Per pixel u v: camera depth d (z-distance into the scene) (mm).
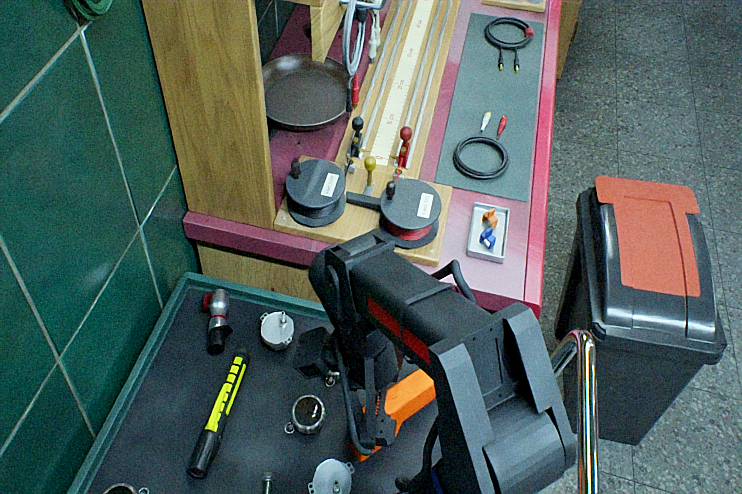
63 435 845
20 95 671
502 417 489
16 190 684
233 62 867
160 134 955
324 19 803
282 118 1226
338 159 1143
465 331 482
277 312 1041
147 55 889
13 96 660
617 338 1453
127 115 862
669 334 1457
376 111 1221
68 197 768
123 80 841
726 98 2733
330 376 958
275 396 949
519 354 481
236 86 891
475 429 463
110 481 873
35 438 789
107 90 810
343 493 832
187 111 943
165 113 960
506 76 1325
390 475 880
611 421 1723
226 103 914
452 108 1260
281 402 943
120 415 923
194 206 1068
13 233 690
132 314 962
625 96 2741
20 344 732
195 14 837
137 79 873
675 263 1512
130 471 881
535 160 1174
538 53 1376
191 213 1077
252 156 965
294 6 1481
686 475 1745
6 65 645
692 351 1438
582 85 2787
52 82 711
